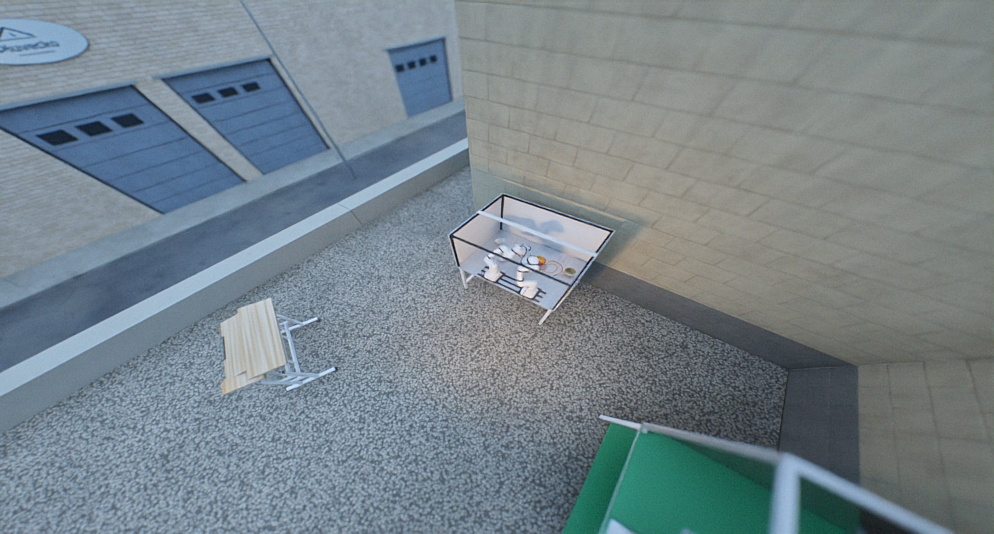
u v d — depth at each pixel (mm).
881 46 954
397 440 2310
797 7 980
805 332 2199
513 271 2687
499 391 2566
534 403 2500
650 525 1430
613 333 2953
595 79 1504
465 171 5045
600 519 1846
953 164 1088
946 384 1690
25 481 2126
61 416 2418
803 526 1429
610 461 2054
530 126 1969
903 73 975
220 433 2339
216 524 1973
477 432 2350
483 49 1692
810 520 1444
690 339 2911
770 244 1750
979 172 1068
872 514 956
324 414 2436
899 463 1630
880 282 1592
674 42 1219
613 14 1252
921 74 958
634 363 2742
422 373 2671
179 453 2246
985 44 855
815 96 1130
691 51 1214
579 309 3146
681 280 2459
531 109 1855
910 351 1849
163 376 2644
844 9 933
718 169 1550
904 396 1820
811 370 2497
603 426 2383
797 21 1003
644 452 1635
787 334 2318
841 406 2094
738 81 1215
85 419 2404
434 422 2398
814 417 2203
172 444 2286
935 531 780
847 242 1510
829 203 1406
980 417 1491
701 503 1487
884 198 1278
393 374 2664
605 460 2058
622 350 2830
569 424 2392
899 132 1091
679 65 1274
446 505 2044
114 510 2019
